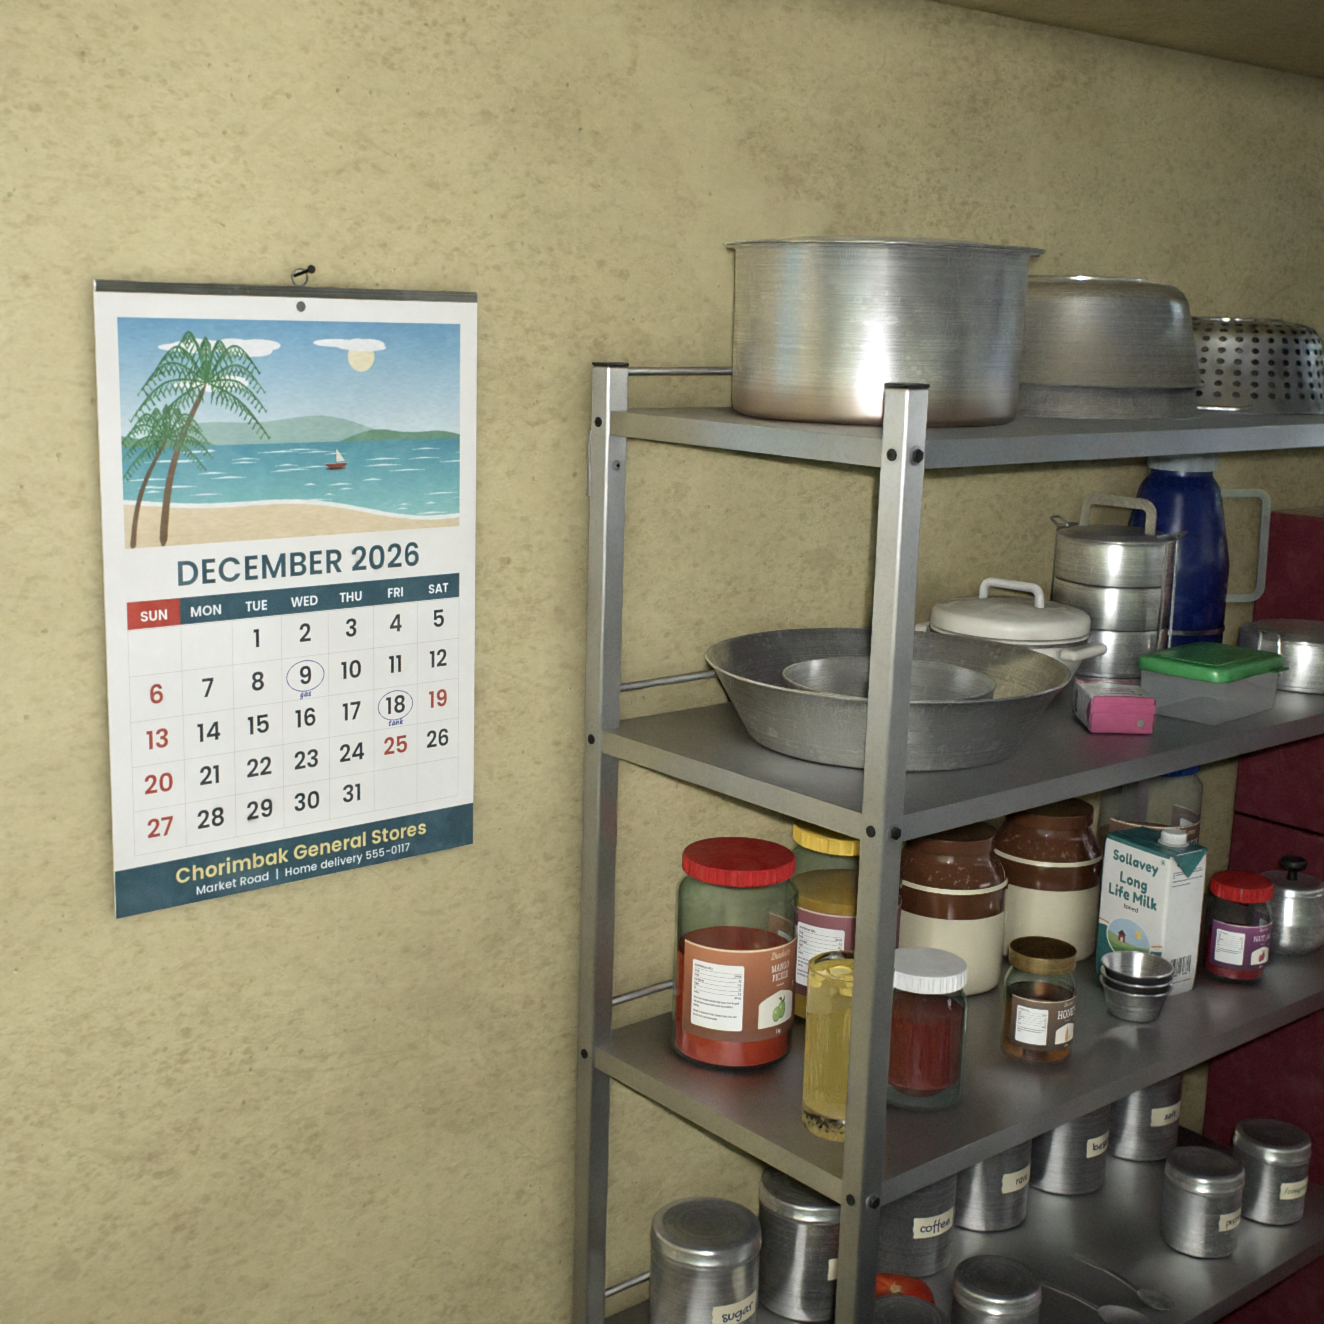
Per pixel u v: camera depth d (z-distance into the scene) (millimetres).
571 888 1701
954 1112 1600
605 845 1681
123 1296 1457
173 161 1319
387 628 1502
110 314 1298
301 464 1422
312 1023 1532
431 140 1459
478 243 1506
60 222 1272
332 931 1529
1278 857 2273
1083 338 1680
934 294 1456
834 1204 1805
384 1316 1641
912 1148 1529
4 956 1339
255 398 1386
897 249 1444
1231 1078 2363
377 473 1470
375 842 1532
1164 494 2065
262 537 1410
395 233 1452
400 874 1566
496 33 1483
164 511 1352
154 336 1323
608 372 1587
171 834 1403
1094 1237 2013
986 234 1932
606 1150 1752
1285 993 1909
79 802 1357
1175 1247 1987
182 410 1348
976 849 1851
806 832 1759
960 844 1846
